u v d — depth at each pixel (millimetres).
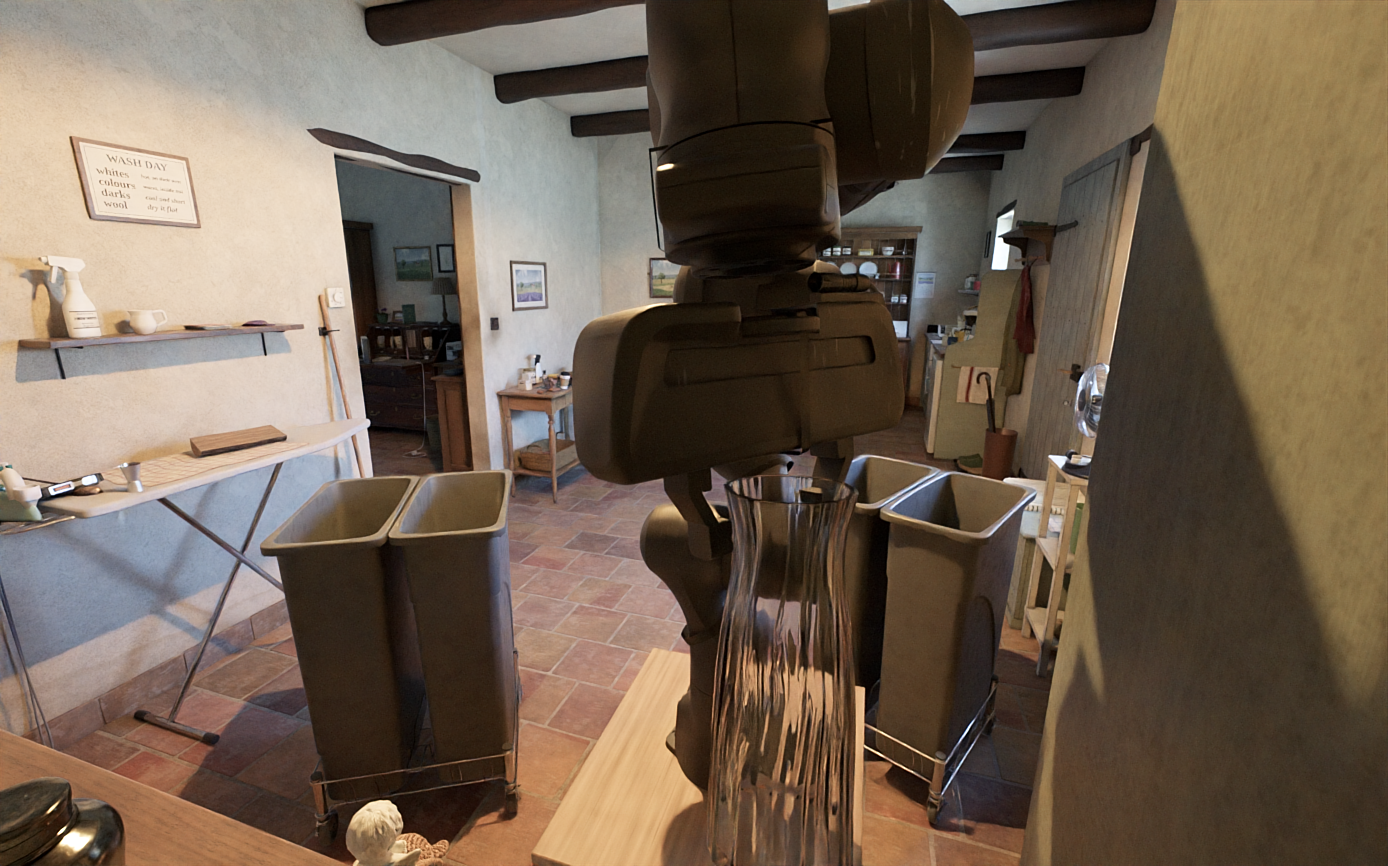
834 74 321
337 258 2765
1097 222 2978
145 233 2043
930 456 5239
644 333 240
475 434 4017
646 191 5027
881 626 1873
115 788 688
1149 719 184
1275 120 148
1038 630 2355
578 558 3294
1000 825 1667
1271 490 137
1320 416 125
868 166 352
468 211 3647
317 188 2637
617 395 240
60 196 1831
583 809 794
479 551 1496
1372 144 118
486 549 1501
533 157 4200
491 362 3946
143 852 611
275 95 2426
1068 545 2153
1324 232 128
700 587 774
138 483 1722
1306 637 124
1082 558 250
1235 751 143
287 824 1668
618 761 874
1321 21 135
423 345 5903
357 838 436
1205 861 151
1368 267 116
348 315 2850
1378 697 106
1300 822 122
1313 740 120
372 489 1858
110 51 1918
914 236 6750
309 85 2561
